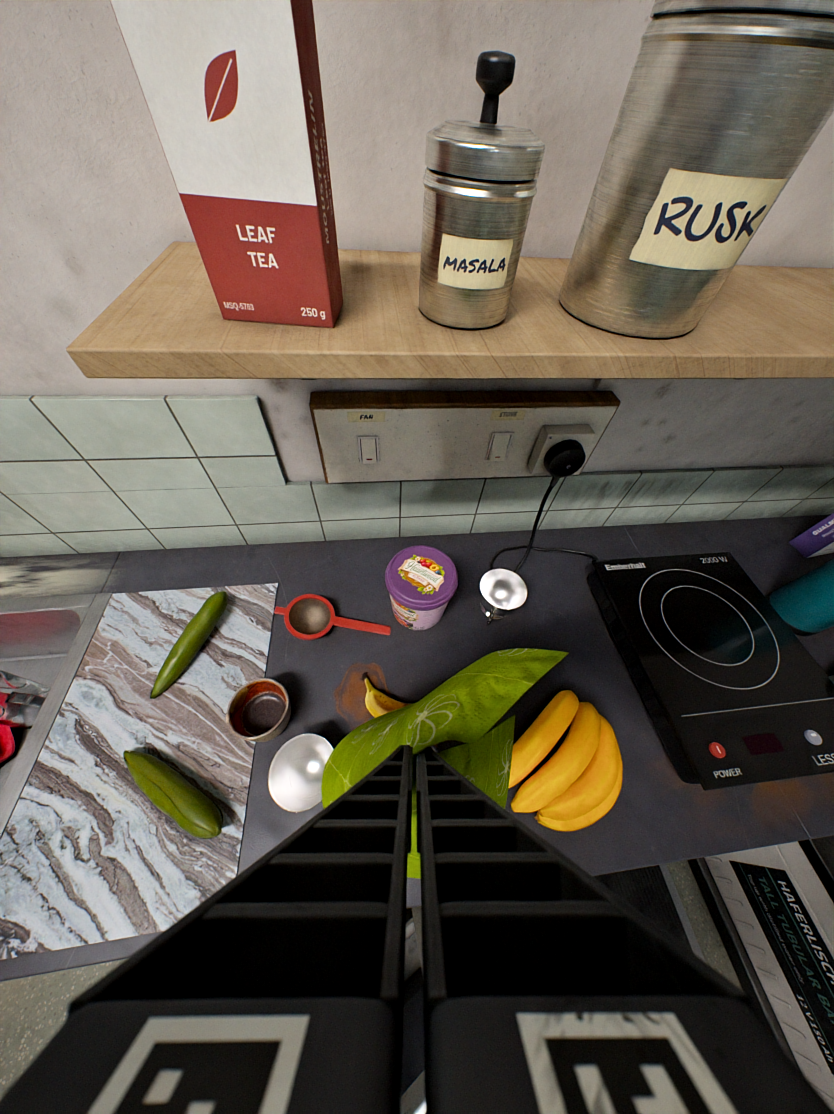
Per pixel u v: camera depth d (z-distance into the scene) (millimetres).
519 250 222
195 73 154
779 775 438
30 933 366
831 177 342
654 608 570
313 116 172
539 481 622
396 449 487
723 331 273
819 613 581
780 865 845
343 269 305
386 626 584
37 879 389
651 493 685
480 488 620
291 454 530
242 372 221
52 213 303
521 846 77
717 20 160
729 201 195
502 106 283
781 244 382
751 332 275
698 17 164
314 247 201
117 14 143
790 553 745
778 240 378
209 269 210
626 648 556
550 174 317
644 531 758
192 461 507
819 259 398
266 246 201
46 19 233
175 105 161
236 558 654
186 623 572
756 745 457
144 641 551
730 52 163
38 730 471
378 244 343
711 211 199
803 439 628
